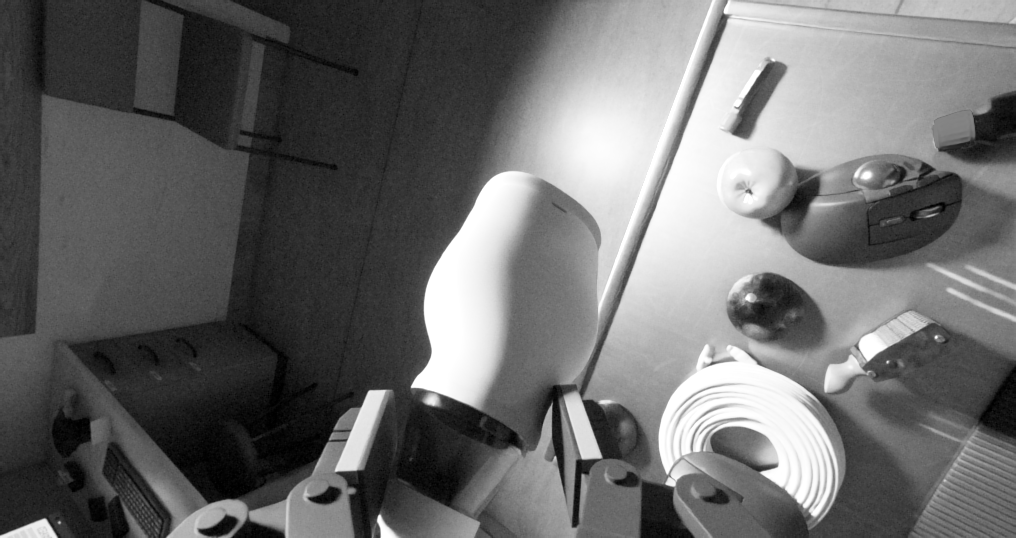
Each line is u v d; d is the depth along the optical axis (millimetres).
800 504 433
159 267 2089
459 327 145
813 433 425
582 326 168
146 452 1532
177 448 2032
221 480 1788
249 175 2256
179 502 1441
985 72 392
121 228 1917
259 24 2032
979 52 393
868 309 441
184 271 2184
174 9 1691
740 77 480
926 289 420
